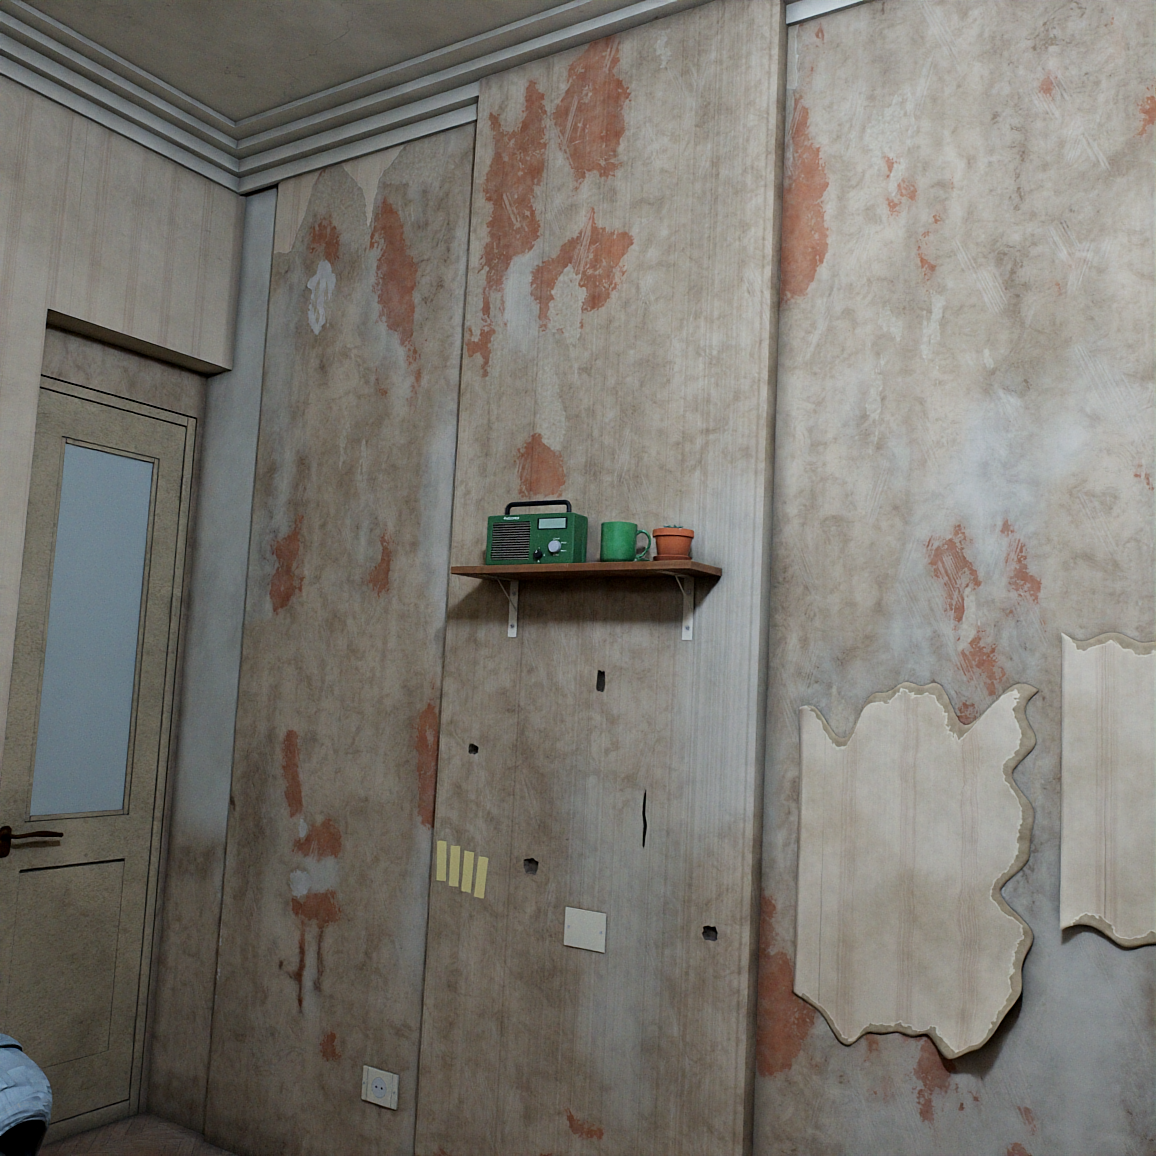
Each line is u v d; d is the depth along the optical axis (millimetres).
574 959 2506
